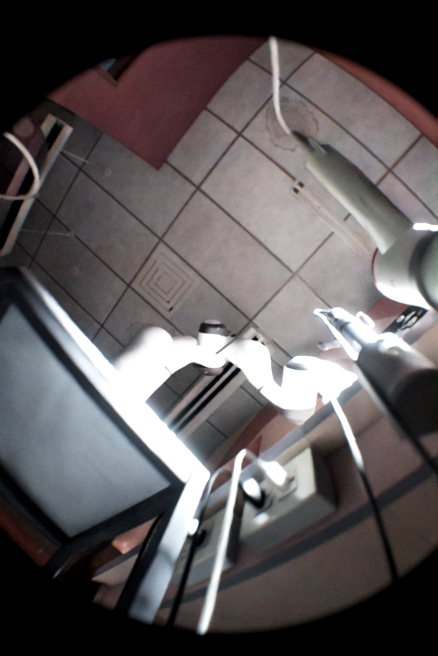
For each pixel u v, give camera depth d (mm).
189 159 2335
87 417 373
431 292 208
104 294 2840
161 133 2036
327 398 589
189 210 2453
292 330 2546
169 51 1390
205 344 954
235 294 2565
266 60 1978
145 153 2079
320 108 2023
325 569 380
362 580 375
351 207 281
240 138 2209
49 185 2654
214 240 2467
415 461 218
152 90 1601
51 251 2840
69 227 2732
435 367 175
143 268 2666
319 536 250
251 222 2375
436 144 1879
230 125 2199
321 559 376
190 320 2728
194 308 2686
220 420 2960
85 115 1370
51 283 2950
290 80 1997
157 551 241
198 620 501
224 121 2198
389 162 2025
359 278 2304
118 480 394
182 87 1782
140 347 655
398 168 2022
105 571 509
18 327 359
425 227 243
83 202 2630
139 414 352
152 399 3061
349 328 357
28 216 2798
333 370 702
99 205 2606
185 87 1805
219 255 2492
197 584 322
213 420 2981
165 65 1484
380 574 366
